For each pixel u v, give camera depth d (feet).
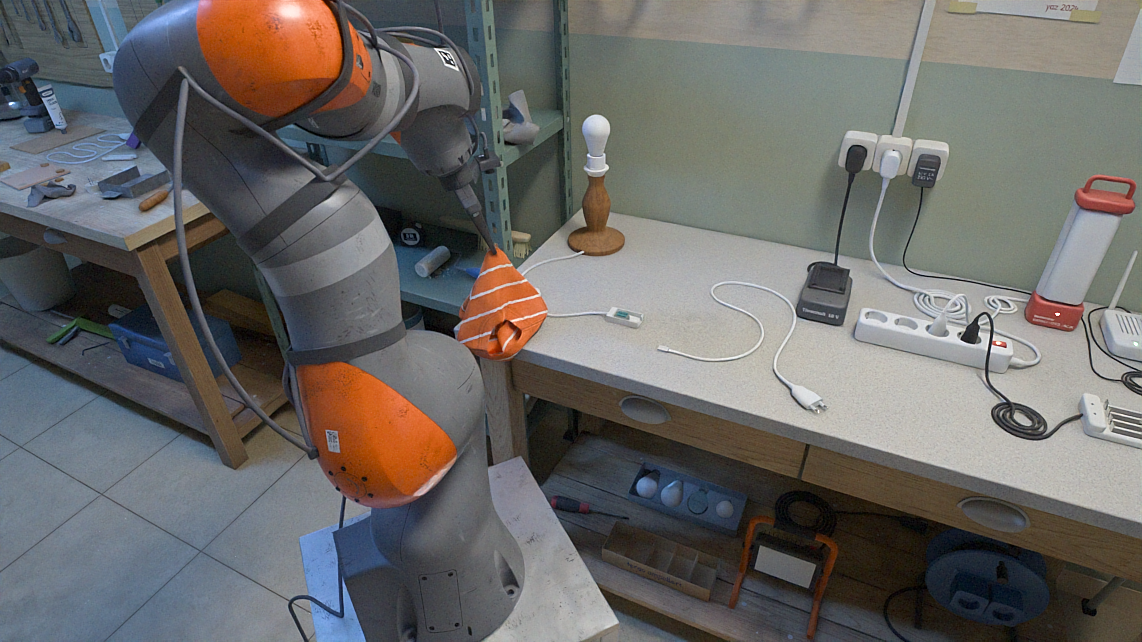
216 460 6.984
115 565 5.896
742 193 4.893
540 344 3.960
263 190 2.017
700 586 4.894
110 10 7.019
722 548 5.354
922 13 3.761
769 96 4.439
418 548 2.719
